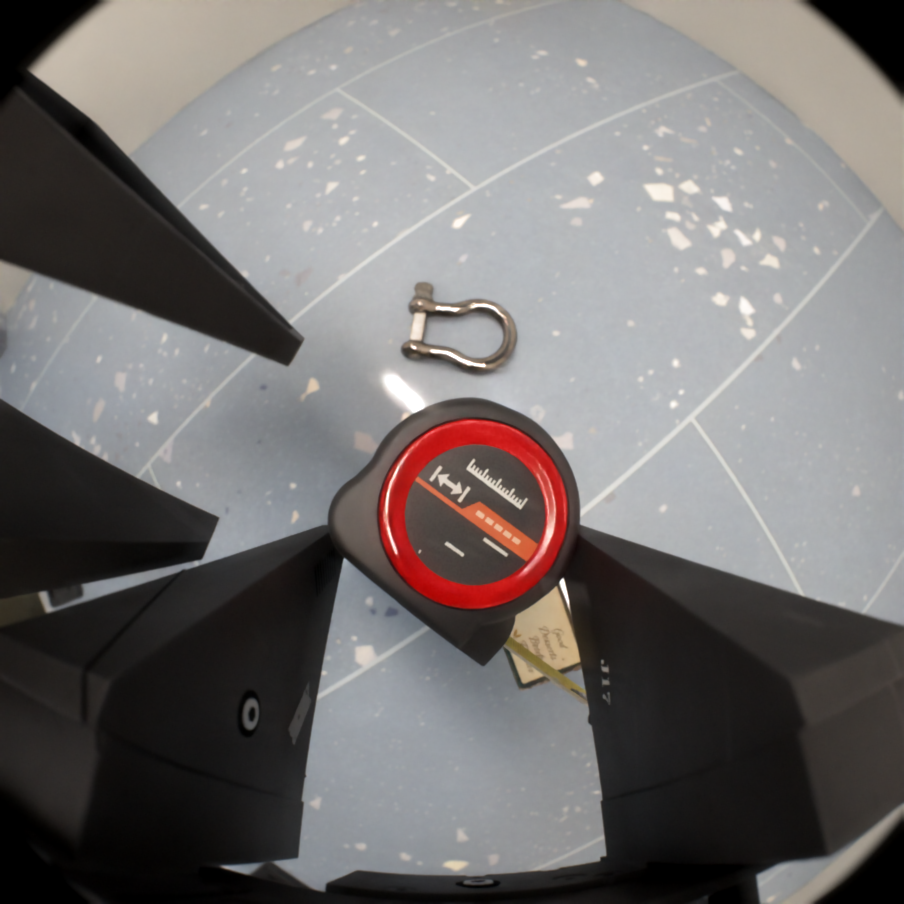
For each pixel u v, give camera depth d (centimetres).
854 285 24.3
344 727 26.0
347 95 32.1
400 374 28.0
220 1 24.8
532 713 24.7
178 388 30.3
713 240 26.3
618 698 6.7
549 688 24.8
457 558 9.8
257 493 28.4
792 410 24.5
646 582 6.2
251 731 5.1
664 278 26.5
